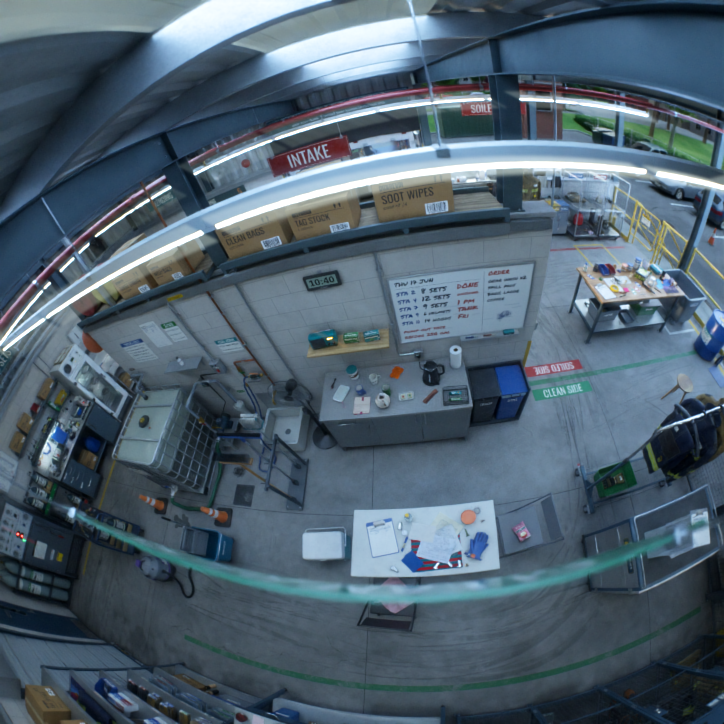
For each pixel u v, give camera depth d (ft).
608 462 8.411
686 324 10.448
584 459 8.873
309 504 10.711
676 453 4.731
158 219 20.057
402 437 10.679
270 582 1.032
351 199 6.145
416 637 6.629
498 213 5.612
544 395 11.112
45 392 11.428
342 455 11.832
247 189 18.751
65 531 9.604
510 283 7.515
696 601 3.324
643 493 7.068
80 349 13.754
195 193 6.350
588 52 1.548
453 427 10.001
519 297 7.850
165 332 9.680
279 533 10.105
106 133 3.589
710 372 8.316
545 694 3.885
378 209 5.937
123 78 1.574
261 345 10.023
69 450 11.824
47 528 8.467
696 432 4.115
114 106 1.792
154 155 4.774
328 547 8.425
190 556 1.555
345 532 8.975
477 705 4.375
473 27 3.128
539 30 2.051
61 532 9.249
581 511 7.733
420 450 11.169
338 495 10.728
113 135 4.292
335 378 10.642
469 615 6.724
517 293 7.749
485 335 8.929
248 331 9.514
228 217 2.955
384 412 9.293
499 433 10.702
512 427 10.691
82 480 11.963
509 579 1.060
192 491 11.574
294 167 9.119
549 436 9.953
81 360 13.699
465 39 5.288
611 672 3.409
